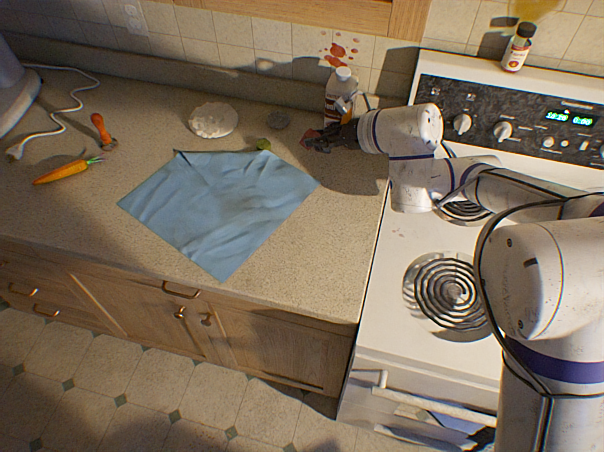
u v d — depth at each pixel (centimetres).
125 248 106.6
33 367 181.6
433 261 104.2
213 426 169.6
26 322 192.3
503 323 47.6
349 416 155.0
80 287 138.0
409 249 107.4
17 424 169.5
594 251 42.0
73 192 116.0
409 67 114.7
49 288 147.4
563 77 102.1
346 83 112.2
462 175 96.2
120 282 125.1
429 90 110.1
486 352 93.5
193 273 103.0
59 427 169.0
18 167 120.7
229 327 134.6
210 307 122.6
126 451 164.7
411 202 98.1
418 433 144.6
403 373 102.2
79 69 144.0
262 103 135.2
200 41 124.8
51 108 133.7
